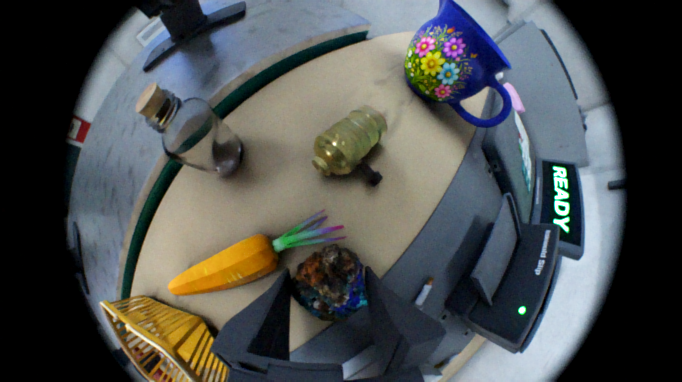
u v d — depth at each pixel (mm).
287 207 127
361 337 126
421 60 112
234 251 92
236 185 119
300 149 133
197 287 76
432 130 167
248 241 99
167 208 96
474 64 77
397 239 145
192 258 100
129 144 58
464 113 141
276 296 79
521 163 184
